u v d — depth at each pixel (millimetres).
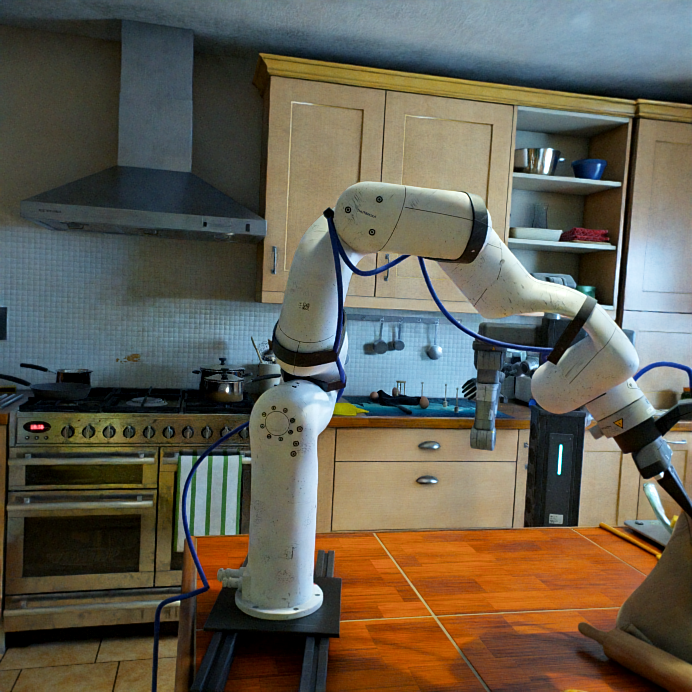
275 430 903
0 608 2477
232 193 3124
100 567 2570
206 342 3147
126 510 2544
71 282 3001
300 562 933
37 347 2991
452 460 2818
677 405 923
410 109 2935
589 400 903
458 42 2777
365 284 2951
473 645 946
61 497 2490
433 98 2953
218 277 3136
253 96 3112
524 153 3139
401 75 2875
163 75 2776
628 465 3002
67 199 2535
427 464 2795
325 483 2706
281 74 2799
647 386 3275
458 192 828
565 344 874
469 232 815
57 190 2562
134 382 3091
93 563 2695
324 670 807
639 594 961
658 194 3208
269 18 2638
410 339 3363
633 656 888
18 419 2449
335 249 840
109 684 2363
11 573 2474
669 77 3080
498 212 3059
